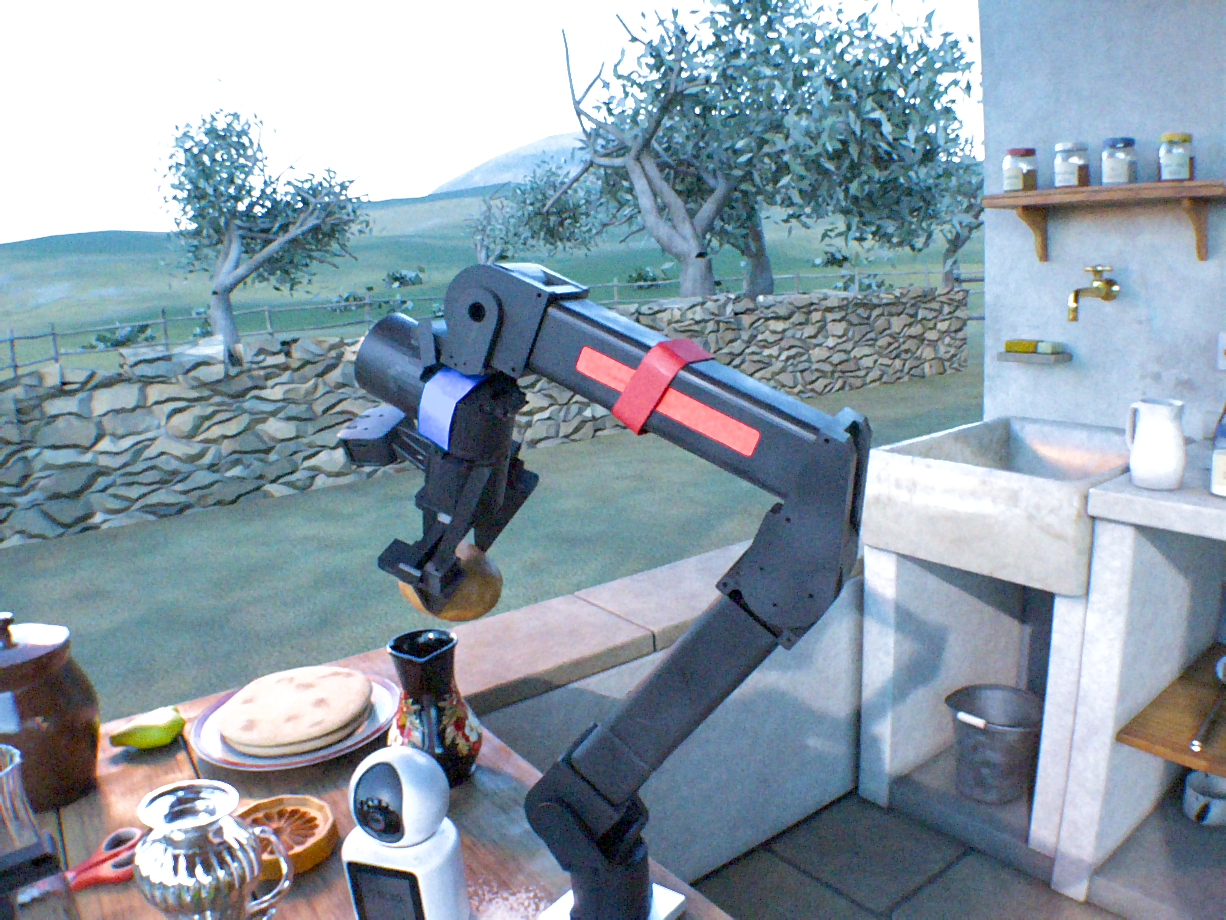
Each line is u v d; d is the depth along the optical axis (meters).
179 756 0.922
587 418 7.073
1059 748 1.621
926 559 1.776
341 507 5.277
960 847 1.841
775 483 0.504
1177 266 1.816
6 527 4.671
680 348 0.529
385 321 0.602
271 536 4.701
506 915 0.667
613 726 0.585
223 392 5.388
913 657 1.979
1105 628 1.502
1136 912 1.515
